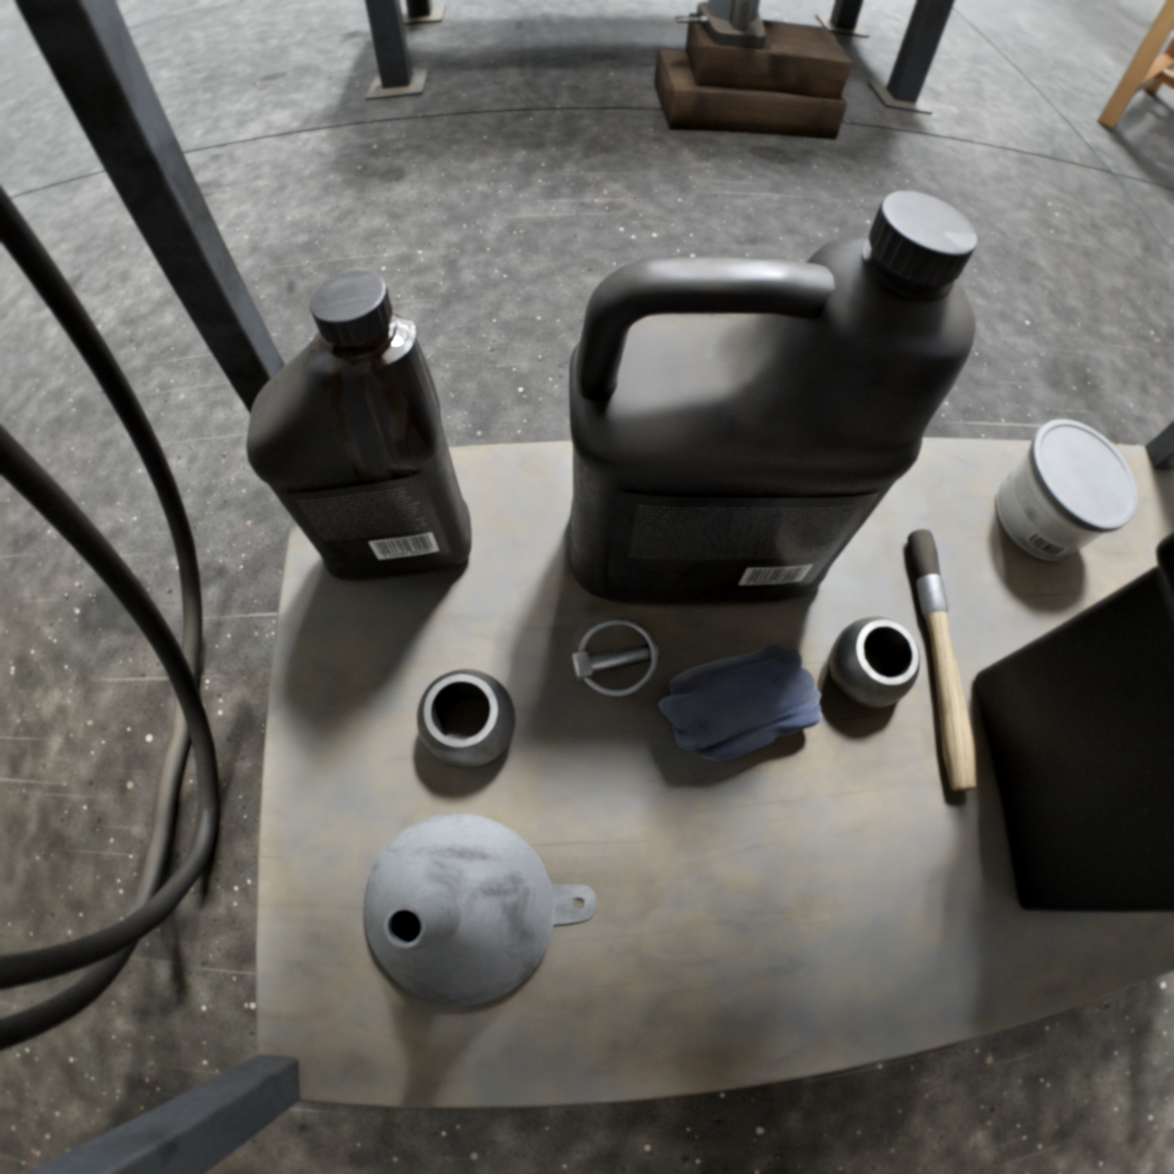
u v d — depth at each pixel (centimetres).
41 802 57.7
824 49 97.1
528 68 119.1
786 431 30.3
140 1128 20.7
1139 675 29.0
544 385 81.0
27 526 71.4
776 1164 47.0
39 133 117.2
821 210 99.4
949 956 37.6
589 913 38.7
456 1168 46.5
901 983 37.0
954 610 48.0
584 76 117.6
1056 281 96.4
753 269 26.1
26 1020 30.9
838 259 26.7
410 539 42.6
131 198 25.8
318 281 89.1
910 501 52.0
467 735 43.4
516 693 44.7
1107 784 31.1
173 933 53.6
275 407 31.4
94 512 72.4
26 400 80.3
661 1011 36.5
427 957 32.7
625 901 39.3
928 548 47.8
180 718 60.4
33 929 52.2
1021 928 38.2
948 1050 51.0
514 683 45.0
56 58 18.7
